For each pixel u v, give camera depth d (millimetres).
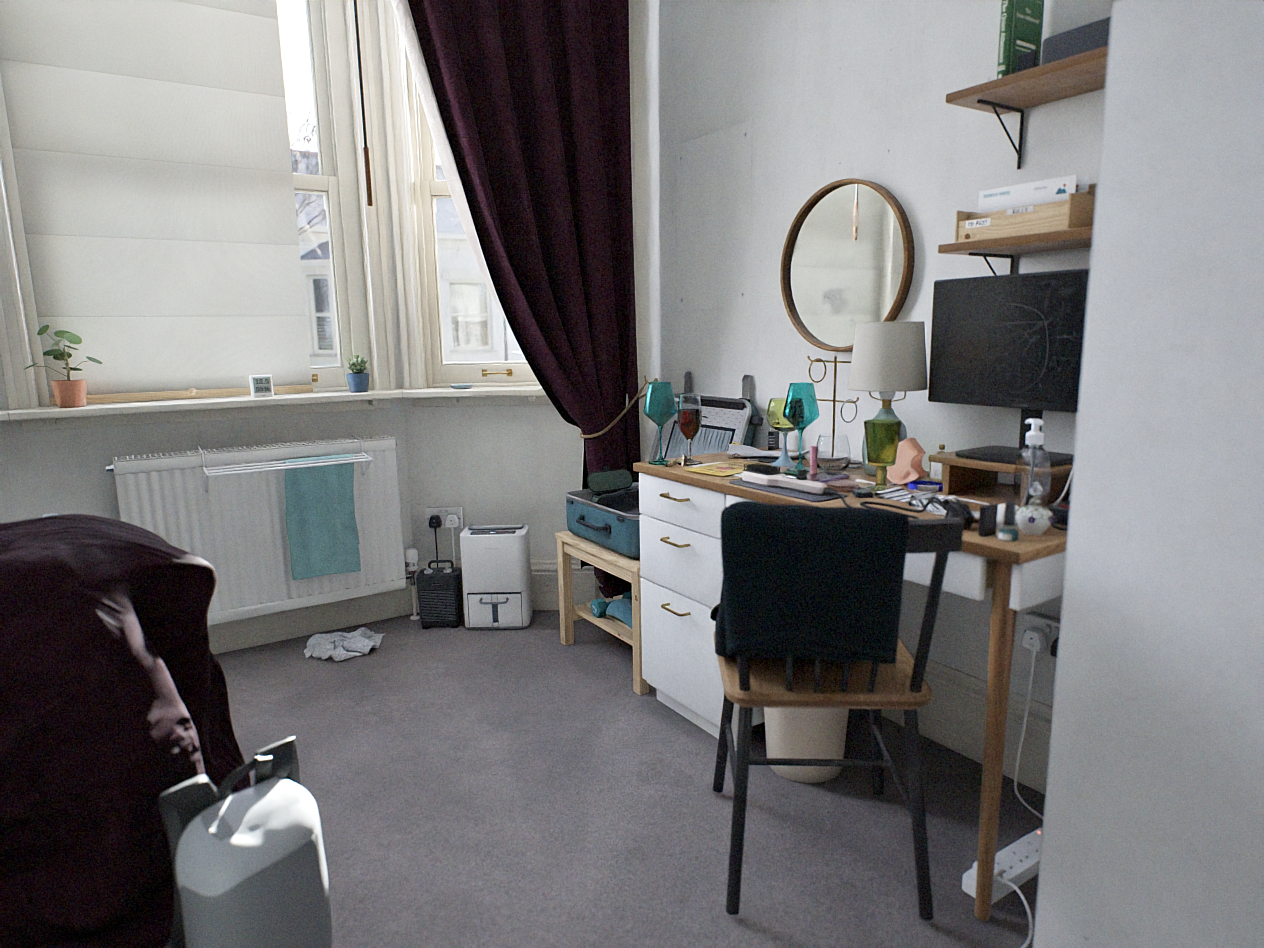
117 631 1293
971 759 2094
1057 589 1437
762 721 2186
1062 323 1634
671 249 2978
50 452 2550
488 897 1610
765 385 2631
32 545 1329
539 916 1555
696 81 2750
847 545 1315
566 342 2828
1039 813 1857
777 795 1947
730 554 1334
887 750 1751
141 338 2660
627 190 2894
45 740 1269
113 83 2525
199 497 2679
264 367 2878
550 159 2705
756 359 2653
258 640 2958
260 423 2876
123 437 2652
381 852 1757
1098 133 1680
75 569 1268
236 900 1173
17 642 1201
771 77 2451
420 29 2510
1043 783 1931
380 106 2945
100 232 2561
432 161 3105
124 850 1275
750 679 1559
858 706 1481
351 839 1804
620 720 2338
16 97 2402
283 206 2839
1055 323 1647
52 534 1385
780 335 2546
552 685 2579
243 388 2835
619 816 1873
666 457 2949
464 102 2514
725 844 1764
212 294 2756
